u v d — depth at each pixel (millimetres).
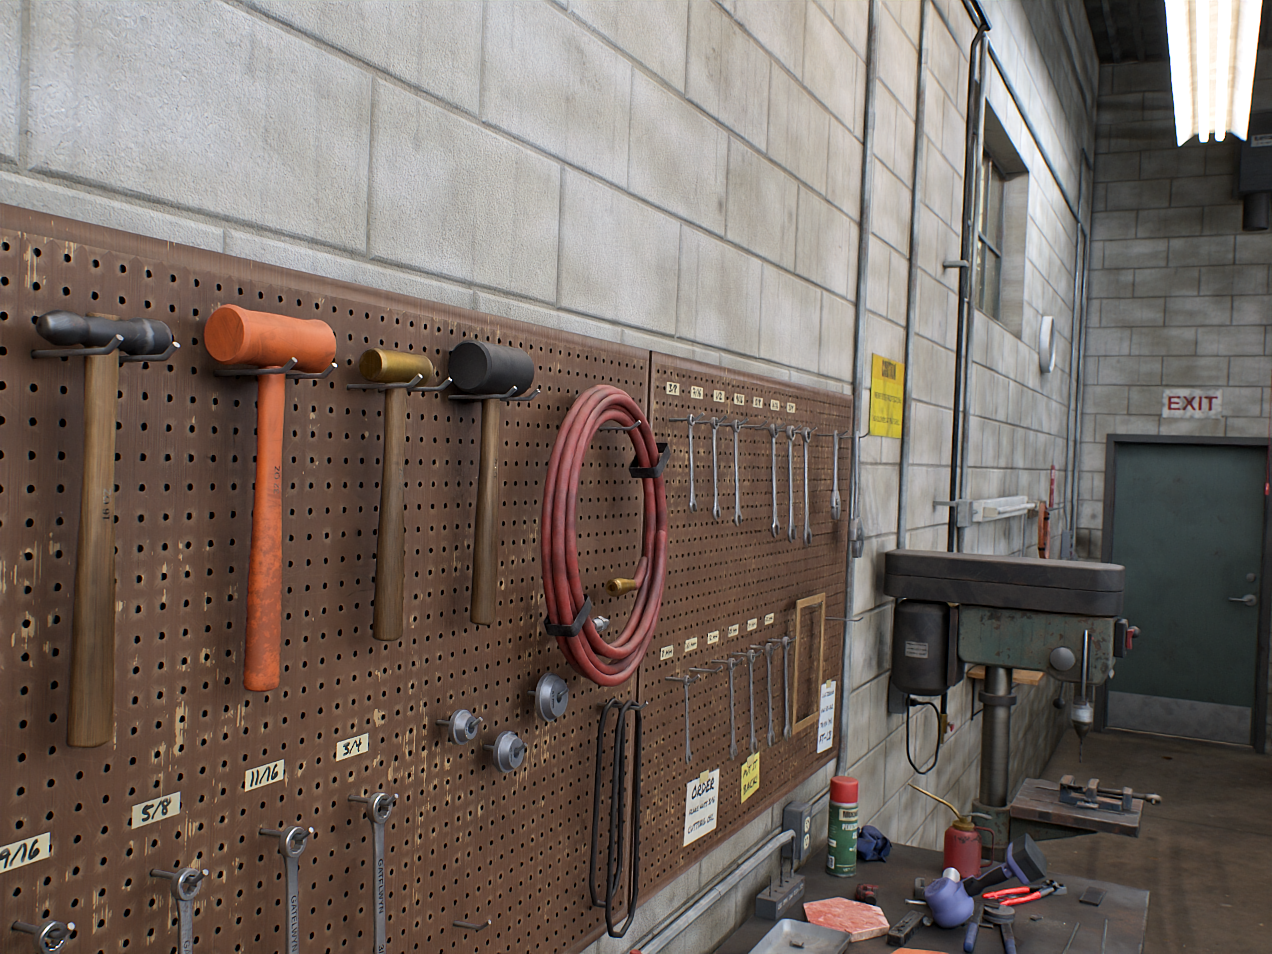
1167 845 5785
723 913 2309
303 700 1158
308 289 1139
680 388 1949
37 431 884
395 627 1199
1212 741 8079
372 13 1246
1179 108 5764
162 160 1008
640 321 1856
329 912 1208
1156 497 8193
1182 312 7983
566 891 1669
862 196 2961
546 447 1562
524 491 1516
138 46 982
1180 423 7988
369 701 1251
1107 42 7875
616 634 1774
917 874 2664
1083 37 7278
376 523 1248
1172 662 8149
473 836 1444
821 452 2677
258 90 1104
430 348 1321
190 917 987
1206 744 7977
